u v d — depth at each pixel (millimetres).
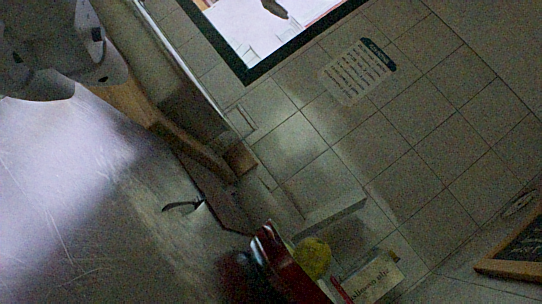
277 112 1506
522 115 1374
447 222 1316
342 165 1419
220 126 1126
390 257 1131
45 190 251
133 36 870
